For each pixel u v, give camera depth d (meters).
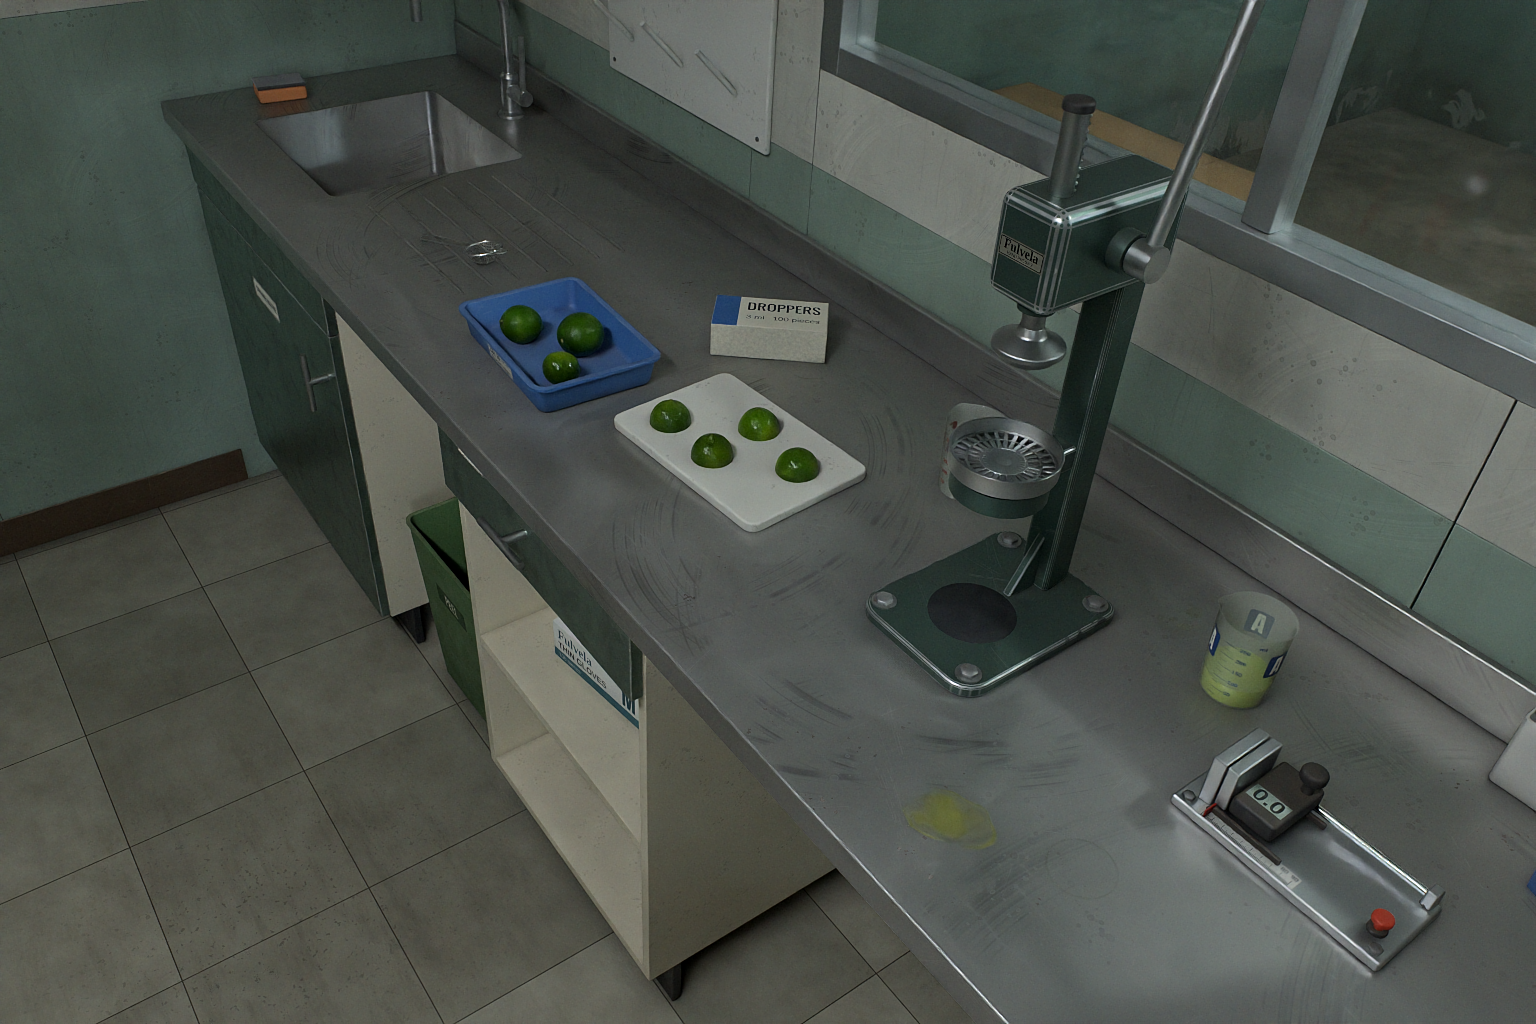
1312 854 1.069
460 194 2.087
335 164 2.429
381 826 2.142
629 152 2.193
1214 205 1.299
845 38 1.659
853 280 1.790
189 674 2.403
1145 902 1.036
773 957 1.978
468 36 2.575
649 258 1.932
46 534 2.680
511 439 1.526
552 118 2.381
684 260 1.932
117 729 2.286
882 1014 1.909
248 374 2.686
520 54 2.263
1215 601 1.346
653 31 1.900
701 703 1.213
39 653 2.429
